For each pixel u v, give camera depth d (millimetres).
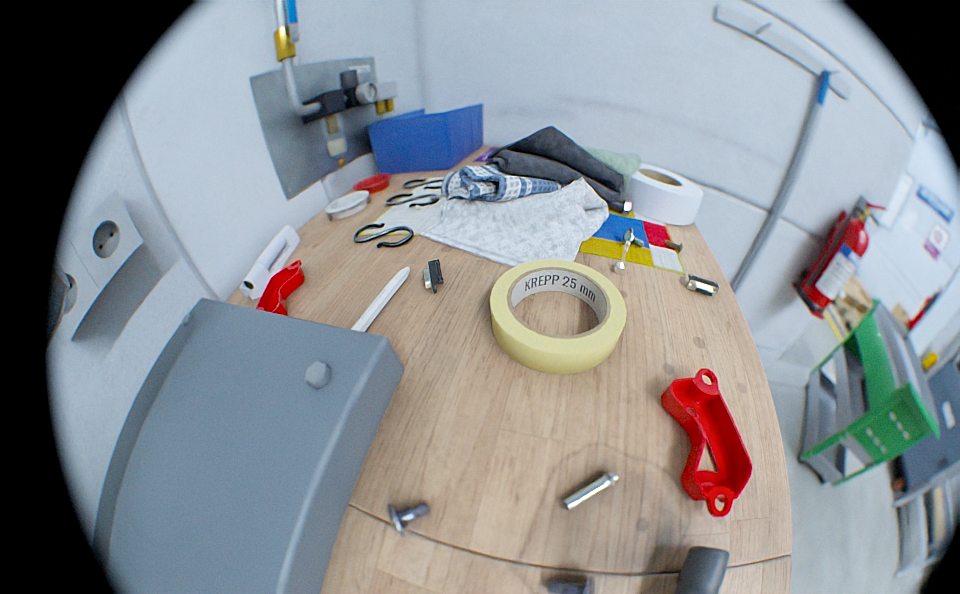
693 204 335
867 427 502
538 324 227
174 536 51
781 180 503
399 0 277
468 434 169
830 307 1756
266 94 185
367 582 106
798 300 785
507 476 154
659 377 197
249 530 75
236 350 144
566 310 238
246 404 118
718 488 125
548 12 350
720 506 133
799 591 485
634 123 560
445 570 117
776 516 120
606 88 501
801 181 466
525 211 278
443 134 429
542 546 128
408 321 228
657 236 332
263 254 262
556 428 173
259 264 252
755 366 203
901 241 955
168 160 93
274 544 75
